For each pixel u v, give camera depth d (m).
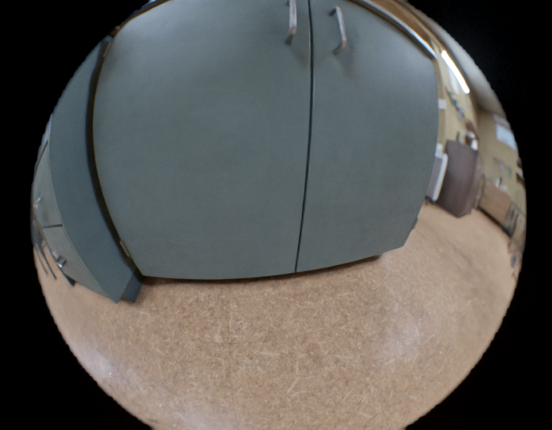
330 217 0.305
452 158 0.800
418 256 0.494
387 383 0.120
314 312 0.346
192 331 0.267
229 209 0.257
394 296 0.351
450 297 0.254
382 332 0.257
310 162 0.241
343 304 0.360
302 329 0.303
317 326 0.308
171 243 0.268
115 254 0.247
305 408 0.116
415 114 0.209
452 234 0.613
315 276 0.461
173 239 0.265
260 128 0.202
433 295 0.300
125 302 0.262
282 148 0.222
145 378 0.092
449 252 0.468
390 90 0.181
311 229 0.311
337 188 0.274
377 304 0.340
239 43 0.121
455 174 0.805
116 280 0.226
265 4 0.069
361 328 0.284
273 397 0.146
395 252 0.538
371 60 0.147
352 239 0.353
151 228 0.243
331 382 0.169
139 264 0.280
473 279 0.245
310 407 0.117
